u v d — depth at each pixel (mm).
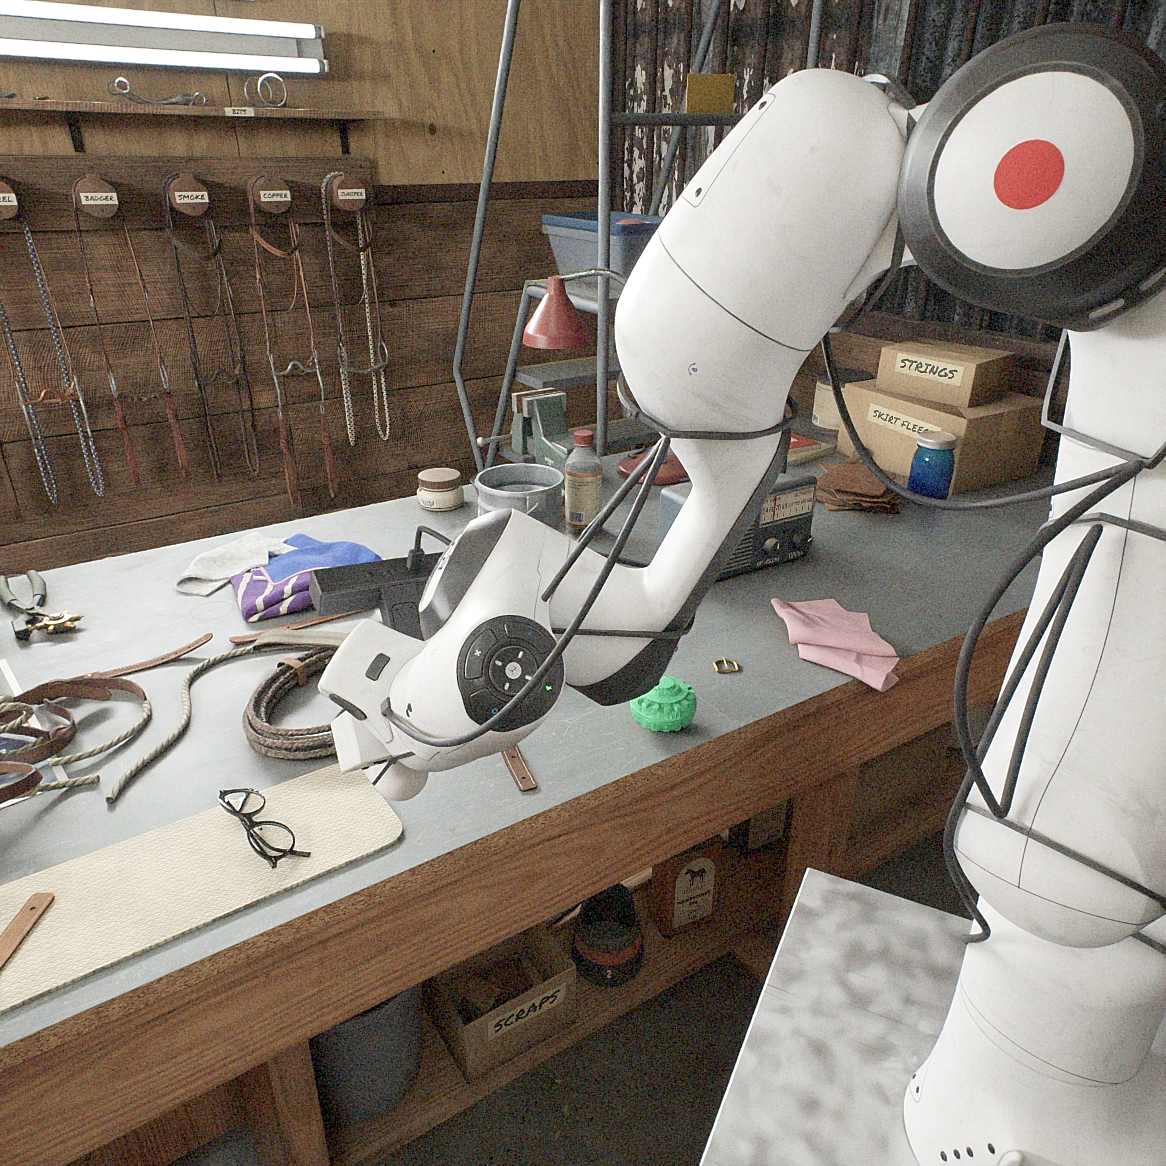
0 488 2540
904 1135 681
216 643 1344
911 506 1843
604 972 1576
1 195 2195
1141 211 350
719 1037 1842
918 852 2314
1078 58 339
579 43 2963
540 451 1973
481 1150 1643
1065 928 448
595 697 667
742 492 560
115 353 2566
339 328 2790
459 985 1499
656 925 1701
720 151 469
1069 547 464
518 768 1075
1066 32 345
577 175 3128
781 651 1326
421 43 2702
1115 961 536
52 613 1379
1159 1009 546
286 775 1069
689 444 532
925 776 2020
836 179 435
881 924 857
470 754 599
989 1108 603
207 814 1003
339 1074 1306
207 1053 906
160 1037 867
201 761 1093
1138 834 429
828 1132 682
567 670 647
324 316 2839
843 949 831
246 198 2579
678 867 1611
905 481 1975
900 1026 761
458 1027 1393
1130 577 439
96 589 1500
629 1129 1676
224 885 909
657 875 1652
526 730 566
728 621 1408
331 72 2601
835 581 1534
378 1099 1359
